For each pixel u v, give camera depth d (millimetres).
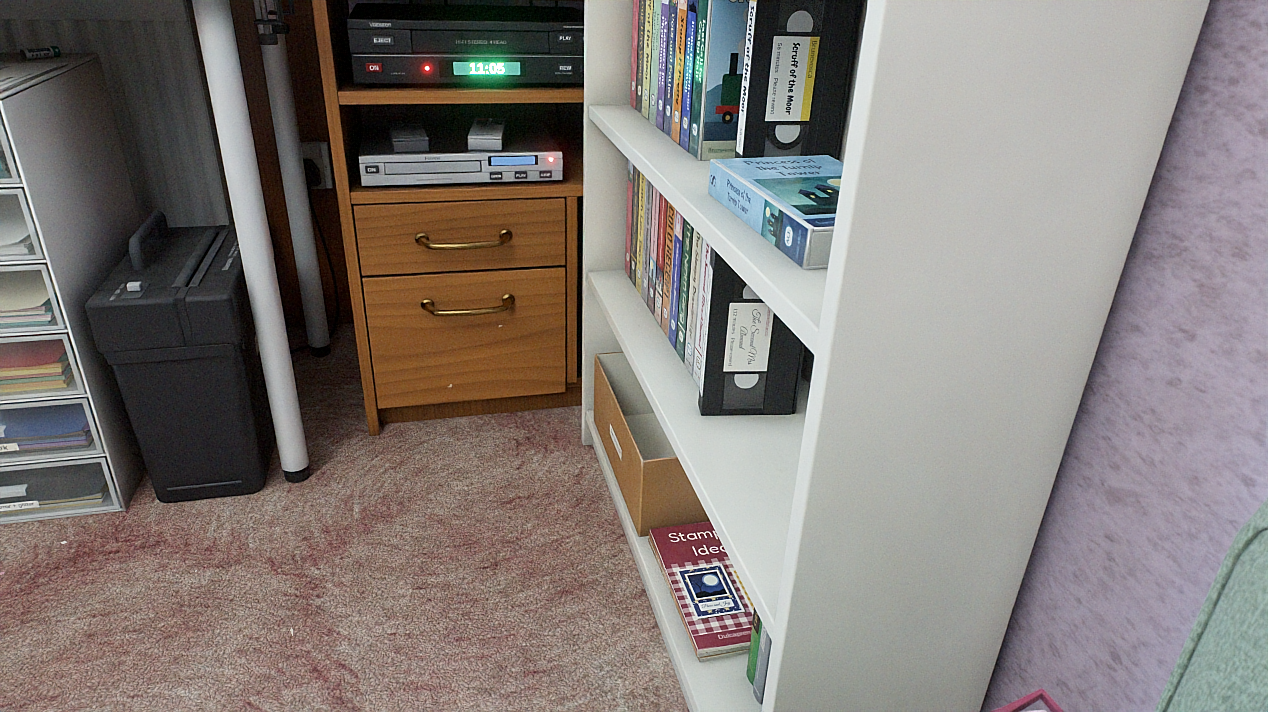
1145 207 526
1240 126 461
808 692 633
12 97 969
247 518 1202
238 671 958
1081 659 612
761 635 832
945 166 455
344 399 1510
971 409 541
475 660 985
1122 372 554
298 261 1557
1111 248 509
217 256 1218
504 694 943
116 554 1125
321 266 1725
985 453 563
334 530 1186
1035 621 658
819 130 830
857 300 481
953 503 577
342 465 1327
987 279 497
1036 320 520
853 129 444
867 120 432
